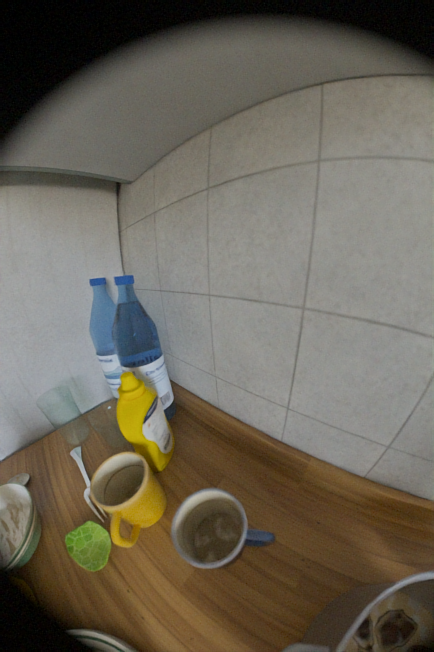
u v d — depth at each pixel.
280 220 0.158
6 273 0.155
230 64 0.060
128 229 0.306
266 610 0.109
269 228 0.167
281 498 0.242
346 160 0.106
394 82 0.051
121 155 0.159
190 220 0.214
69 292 0.274
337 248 0.144
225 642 0.074
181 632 0.076
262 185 0.151
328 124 0.096
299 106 0.096
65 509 0.157
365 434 0.198
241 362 0.264
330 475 0.233
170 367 0.405
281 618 0.100
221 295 0.236
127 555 0.137
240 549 0.129
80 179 0.203
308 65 0.058
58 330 0.272
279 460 0.283
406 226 0.107
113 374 0.330
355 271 0.143
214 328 0.268
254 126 0.123
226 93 0.092
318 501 0.237
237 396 0.302
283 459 0.276
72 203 0.214
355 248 0.136
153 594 0.106
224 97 0.097
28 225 0.161
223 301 0.238
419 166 0.081
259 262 0.189
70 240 0.241
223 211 0.185
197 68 0.060
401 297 0.131
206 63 0.056
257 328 0.225
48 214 0.184
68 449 0.249
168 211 0.229
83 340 0.327
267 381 0.251
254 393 0.275
